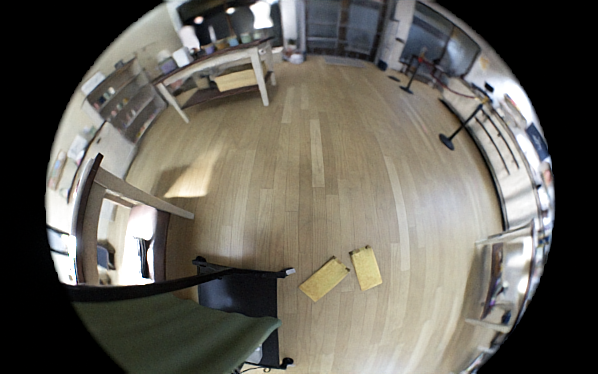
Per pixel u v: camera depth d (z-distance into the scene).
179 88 1.813
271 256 0.787
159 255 0.550
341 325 0.620
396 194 0.894
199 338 0.163
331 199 0.894
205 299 0.579
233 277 0.633
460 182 0.921
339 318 0.640
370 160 0.989
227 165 1.006
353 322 0.622
